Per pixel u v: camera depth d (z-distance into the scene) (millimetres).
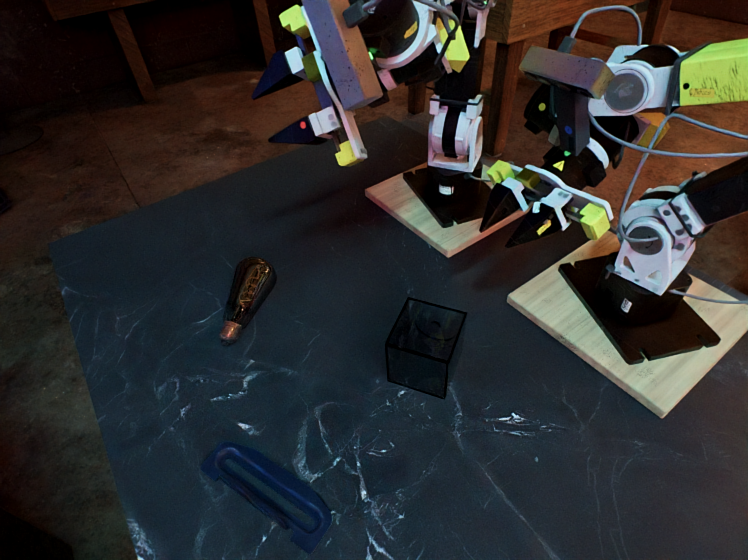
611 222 1906
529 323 615
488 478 470
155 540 444
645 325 570
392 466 485
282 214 833
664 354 539
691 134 2408
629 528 428
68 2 2548
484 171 871
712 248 1755
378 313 644
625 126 499
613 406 520
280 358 596
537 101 530
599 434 497
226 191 901
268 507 455
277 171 946
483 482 467
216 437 520
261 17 3245
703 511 434
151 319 660
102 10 2657
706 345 550
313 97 3044
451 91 666
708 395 523
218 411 544
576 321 593
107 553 1093
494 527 436
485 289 666
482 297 655
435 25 406
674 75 407
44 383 1469
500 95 2126
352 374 572
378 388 555
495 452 489
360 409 536
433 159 768
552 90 506
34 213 2209
